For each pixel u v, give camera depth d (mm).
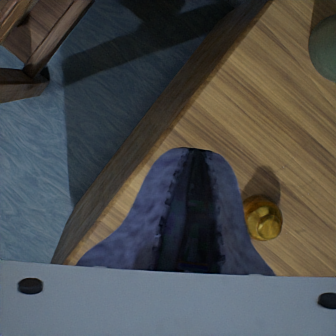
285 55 549
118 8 1220
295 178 570
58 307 115
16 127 1243
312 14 544
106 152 1270
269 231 519
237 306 121
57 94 1239
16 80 861
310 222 579
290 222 577
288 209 574
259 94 553
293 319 115
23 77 956
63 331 105
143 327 109
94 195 1018
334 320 114
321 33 508
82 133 1258
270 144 562
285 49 548
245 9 895
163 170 231
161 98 1161
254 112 555
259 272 229
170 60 1249
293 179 570
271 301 124
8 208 1270
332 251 587
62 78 1235
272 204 541
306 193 573
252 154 562
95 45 1229
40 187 1269
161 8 1229
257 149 561
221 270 191
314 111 560
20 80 894
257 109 555
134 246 214
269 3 541
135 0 1221
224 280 135
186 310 118
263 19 541
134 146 967
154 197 225
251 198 560
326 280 136
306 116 560
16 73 935
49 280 129
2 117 1236
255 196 562
